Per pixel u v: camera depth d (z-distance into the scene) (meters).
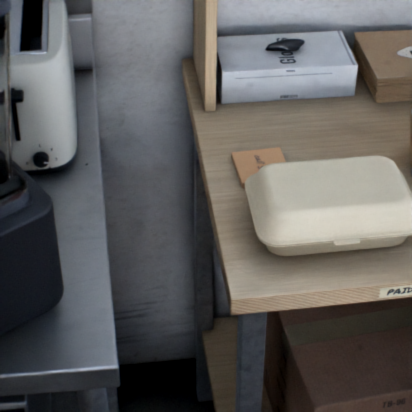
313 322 1.772
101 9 1.649
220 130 1.572
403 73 1.639
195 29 1.662
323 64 1.626
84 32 1.648
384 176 1.376
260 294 1.294
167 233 1.992
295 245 1.312
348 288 1.314
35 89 1.363
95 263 1.321
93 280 1.296
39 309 1.203
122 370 2.218
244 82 1.610
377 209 1.326
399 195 1.345
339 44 1.679
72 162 1.488
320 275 1.329
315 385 1.659
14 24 1.429
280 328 1.782
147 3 1.660
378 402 1.657
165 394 2.280
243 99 1.631
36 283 1.177
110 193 1.901
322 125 1.598
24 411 1.381
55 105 1.391
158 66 1.743
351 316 1.788
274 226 1.308
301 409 1.697
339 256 1.360
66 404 1.867
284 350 1.767
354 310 1.801
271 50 1.650
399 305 1.817
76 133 1.489
